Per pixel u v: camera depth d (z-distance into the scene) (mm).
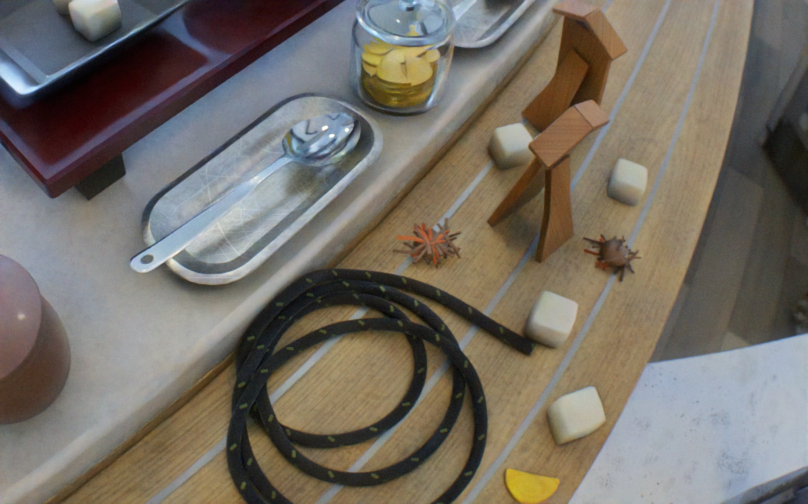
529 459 347
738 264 1190
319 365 423
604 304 433
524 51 646
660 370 411
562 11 529
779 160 1388
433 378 406
